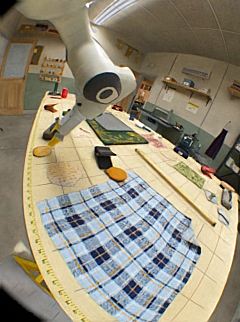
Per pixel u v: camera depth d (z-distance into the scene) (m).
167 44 2.181
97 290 0.100
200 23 0.922
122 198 0.362
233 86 1.527
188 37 1.506
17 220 0.490
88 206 0.281
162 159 0.756
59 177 0.309
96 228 0.236
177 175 0.648
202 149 2.404
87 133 0.648
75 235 0.194
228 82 1.768
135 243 0.239
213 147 2.161
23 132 1.423
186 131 2.649
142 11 1.049
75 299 0.060
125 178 0.433
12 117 1.527
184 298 0.107
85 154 0.476
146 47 2.806
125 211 0.321
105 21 1.533
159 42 2.215
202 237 0.310
